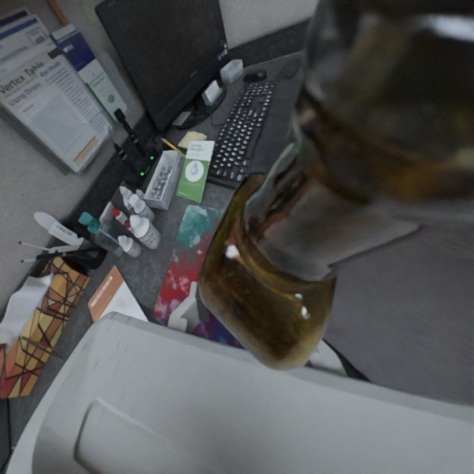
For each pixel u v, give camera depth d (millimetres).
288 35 617
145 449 58
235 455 52
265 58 704
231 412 61
